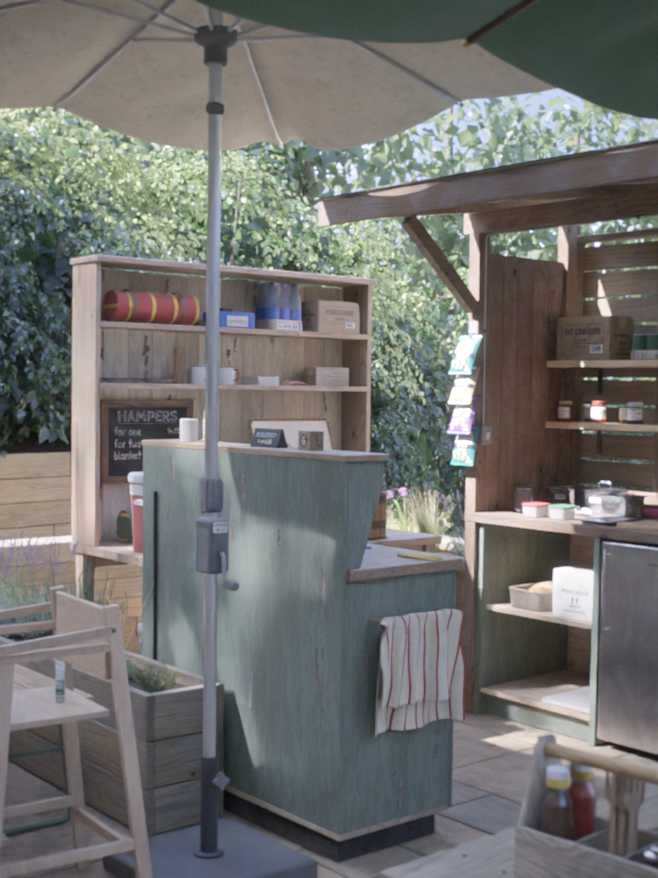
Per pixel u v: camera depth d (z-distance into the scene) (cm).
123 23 368.3
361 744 367.9
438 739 388.8
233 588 343.2
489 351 544.4
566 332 557.5
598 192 494.1
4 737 300.8
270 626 388.3
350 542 361.8
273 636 387.2
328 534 365.1
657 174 365.0
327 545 365.6
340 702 362.2
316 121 438.3
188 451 423.2
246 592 398.1
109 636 317.2
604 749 490.4
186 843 364.5
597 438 571.2
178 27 379.2
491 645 545.6
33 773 451.4
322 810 369.6
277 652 385.7
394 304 1221.8
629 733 478.4
